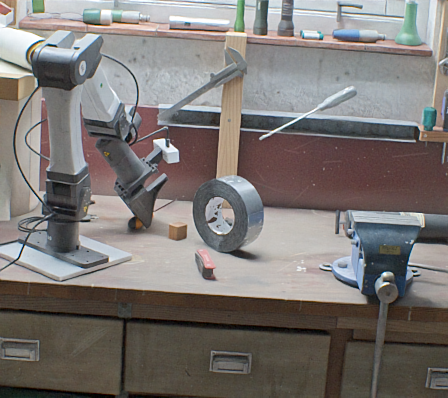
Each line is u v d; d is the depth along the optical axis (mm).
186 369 2182
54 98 2124
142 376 2186
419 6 2658
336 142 2639
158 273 2207
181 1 2735
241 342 2166
